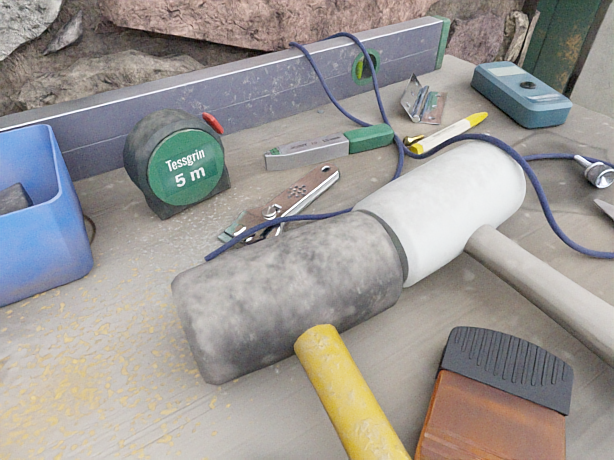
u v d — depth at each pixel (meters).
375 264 0.209
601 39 1.520
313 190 0.331
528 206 0.326
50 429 0.205
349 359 0.192
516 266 0.232
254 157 0.389
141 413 0.210
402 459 0.161
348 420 0.172
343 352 0.193
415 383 0.219
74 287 0.274
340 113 0.452
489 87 0.457
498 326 0.244
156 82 0.372
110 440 0.201
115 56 0.403
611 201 0.328
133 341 0.241
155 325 0.250
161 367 0.229
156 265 0.288
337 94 0.468
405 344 0.236
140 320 0.253
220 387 0.220
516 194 0.267
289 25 0.456
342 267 0.203
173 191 0.308
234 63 0.403
